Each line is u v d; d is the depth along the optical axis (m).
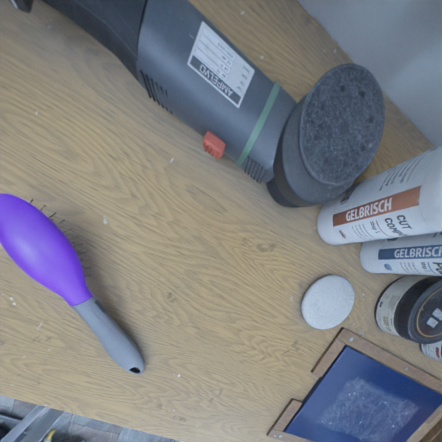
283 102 0.168
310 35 0.202
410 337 0.283
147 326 0.280
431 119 0.227
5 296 0.244
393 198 0.166
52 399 0.298
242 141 0.181
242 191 0.240
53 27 0.177
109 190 0.222
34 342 0.267
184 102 0.169
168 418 0.339
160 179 0.225
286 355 0.328
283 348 0.323
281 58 0.205
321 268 0.286
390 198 0.169
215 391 0.333
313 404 0.360
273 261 0.273
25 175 0.208
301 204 0.201
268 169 0.196
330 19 0.193
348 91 0.145
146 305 0.270
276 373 0.338
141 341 0.286
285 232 0.263
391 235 0.191
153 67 0.155
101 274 0.250
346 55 0.211
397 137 0.243
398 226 0.175
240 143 0.183
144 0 0.136
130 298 0.264
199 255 0.258
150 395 0.319
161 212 0.236
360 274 0.297
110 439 1.434
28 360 0.274
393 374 0.362
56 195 0.217
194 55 0.149
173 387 0.320
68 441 1.391
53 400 0.299
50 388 0.292
